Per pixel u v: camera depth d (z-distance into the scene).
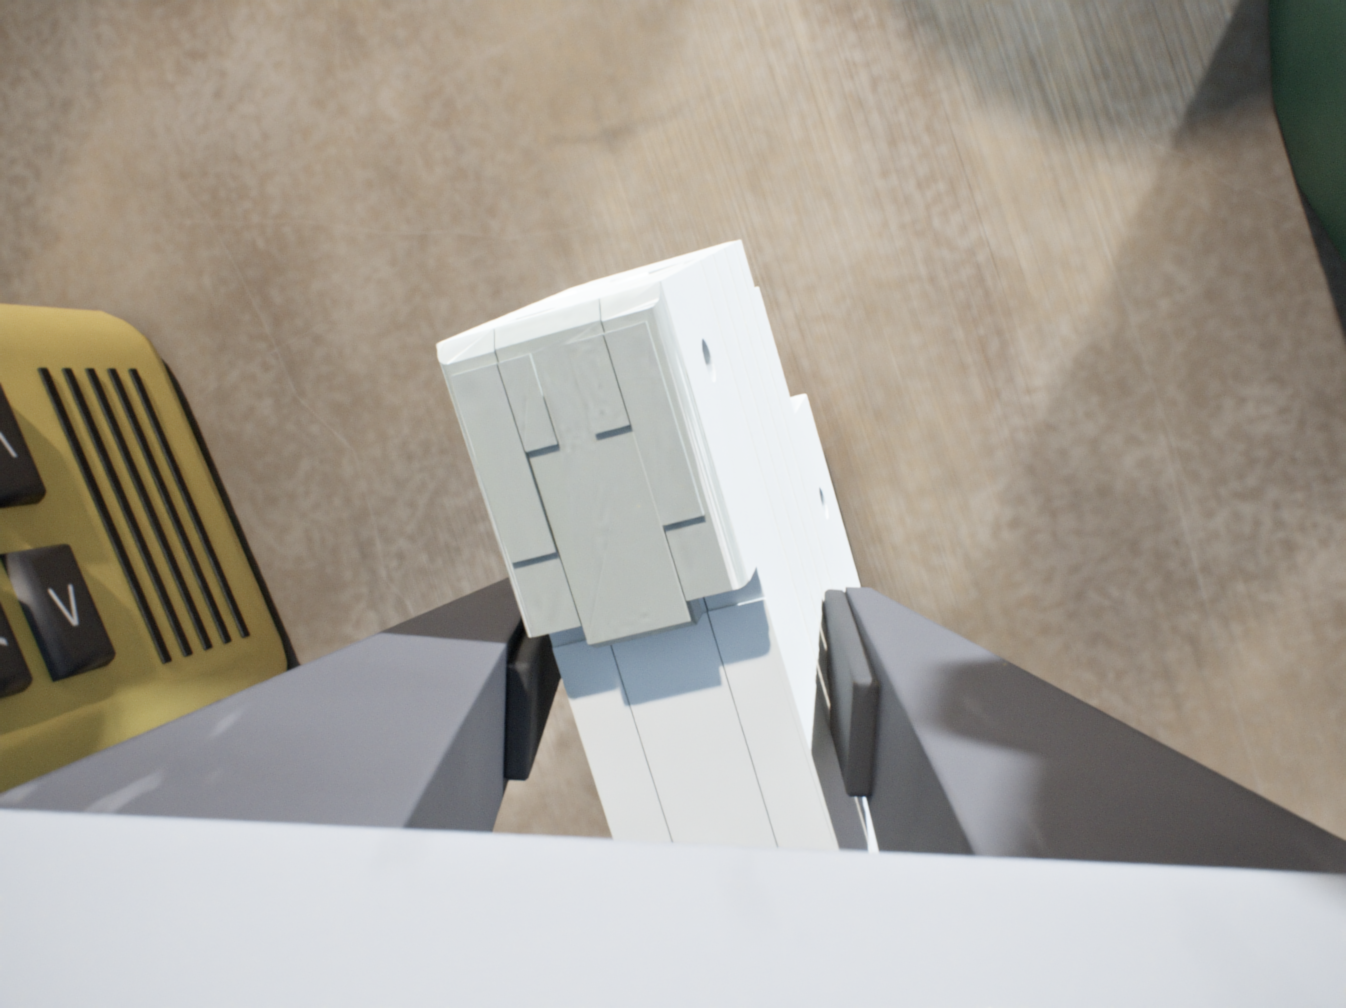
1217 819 0.089
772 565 0.134
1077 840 0.084
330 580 0.203
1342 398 0.177
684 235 0.190
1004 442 0.185
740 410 0.138
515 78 0.193
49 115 0.206
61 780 0.087
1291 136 0.172
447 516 0.199
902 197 0.185
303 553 0.204
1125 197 0.180
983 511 0.186
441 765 0.094
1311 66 0.160
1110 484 0.183
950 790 0.092
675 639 0.130
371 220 0.198
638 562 0.123
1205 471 0.180
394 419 0.200
